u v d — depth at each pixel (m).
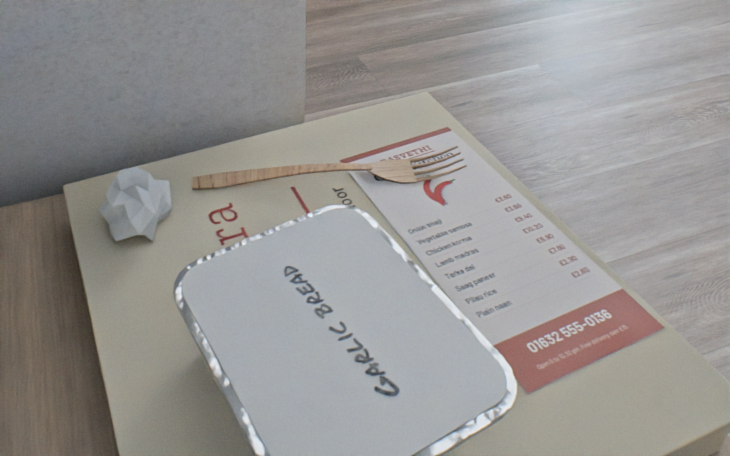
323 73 1.502
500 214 0.487
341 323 0.360
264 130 0.638
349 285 0.381
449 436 0.311
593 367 0.387
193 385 0.383
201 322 0.363
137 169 0.481
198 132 0.615
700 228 1.104
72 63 0.543
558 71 1.490
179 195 0.510
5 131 0.554
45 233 0.538
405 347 0.348
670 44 1.573
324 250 0.403
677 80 1.452
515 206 0.493
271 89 0.617
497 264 0.449
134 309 0.426
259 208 0.497
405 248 0.463
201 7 0.554
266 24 0.581
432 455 0.304
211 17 0.561
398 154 0.543
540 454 0.348
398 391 0.328
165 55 0.565
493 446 0.352
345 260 0.396
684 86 1.434
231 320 0.364
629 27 1.641
